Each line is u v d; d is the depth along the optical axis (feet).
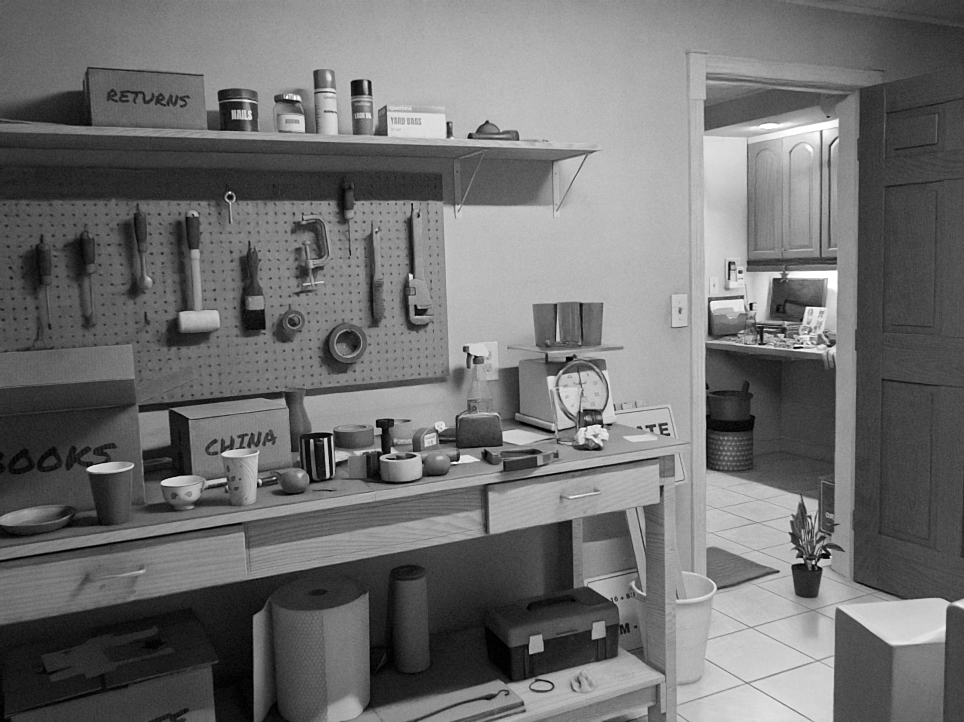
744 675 9.187
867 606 1.878
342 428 8.113
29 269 6.992
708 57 9.840
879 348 11.009
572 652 8.071
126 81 6.592
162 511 5.982
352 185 7.973
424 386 8.691
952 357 10.167
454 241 8.704
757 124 16.694
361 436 7.897
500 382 9.068
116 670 6.300
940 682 1.701
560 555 9.435
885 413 11.051
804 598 11.185
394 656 8.015
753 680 9.075
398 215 8.338
